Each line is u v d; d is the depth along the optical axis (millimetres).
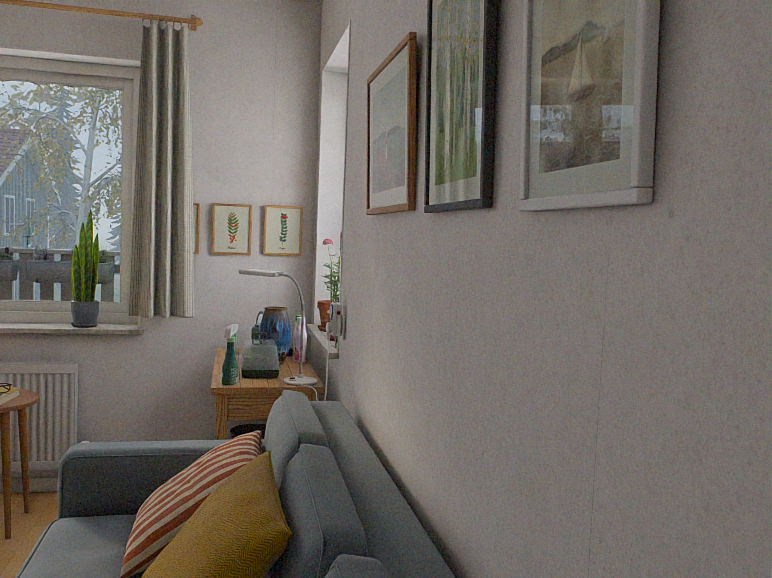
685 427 655
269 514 1296
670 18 694
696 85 652
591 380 825
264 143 3538
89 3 3318
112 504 2201
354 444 1832
